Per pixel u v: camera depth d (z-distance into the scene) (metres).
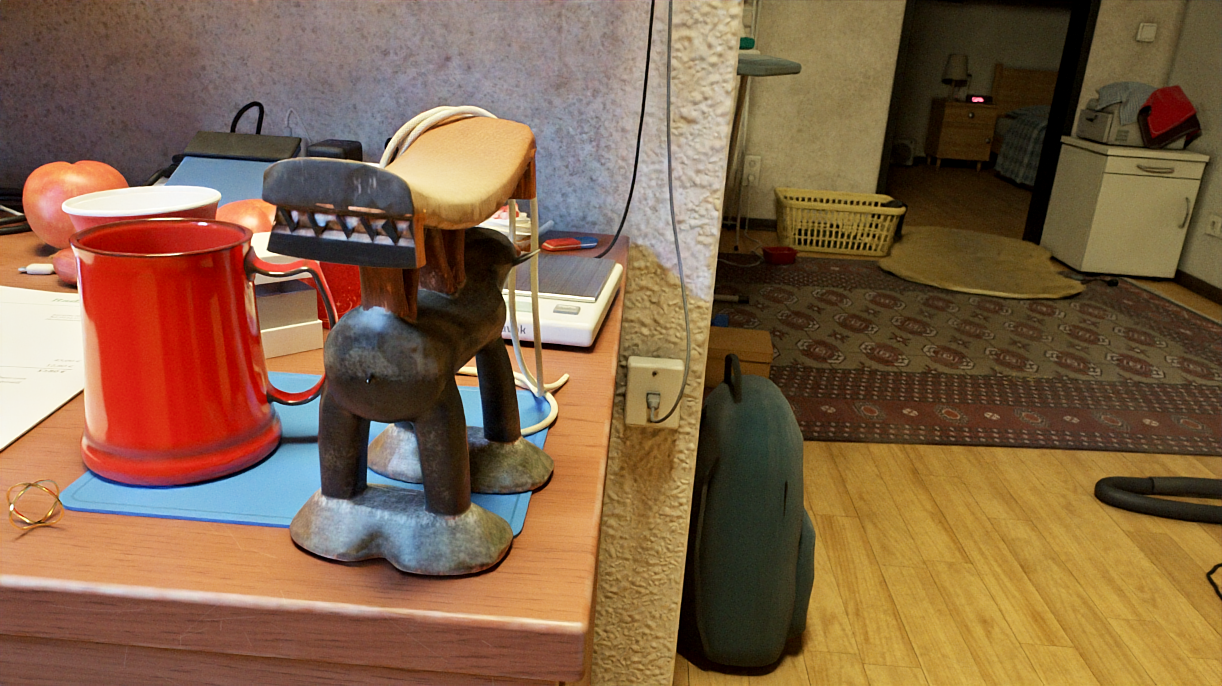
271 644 0.359
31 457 0.448
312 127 1.014
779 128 4.573
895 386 2.698
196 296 0.410
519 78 0.986
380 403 0.353
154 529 0.395
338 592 0.361
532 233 0.466
